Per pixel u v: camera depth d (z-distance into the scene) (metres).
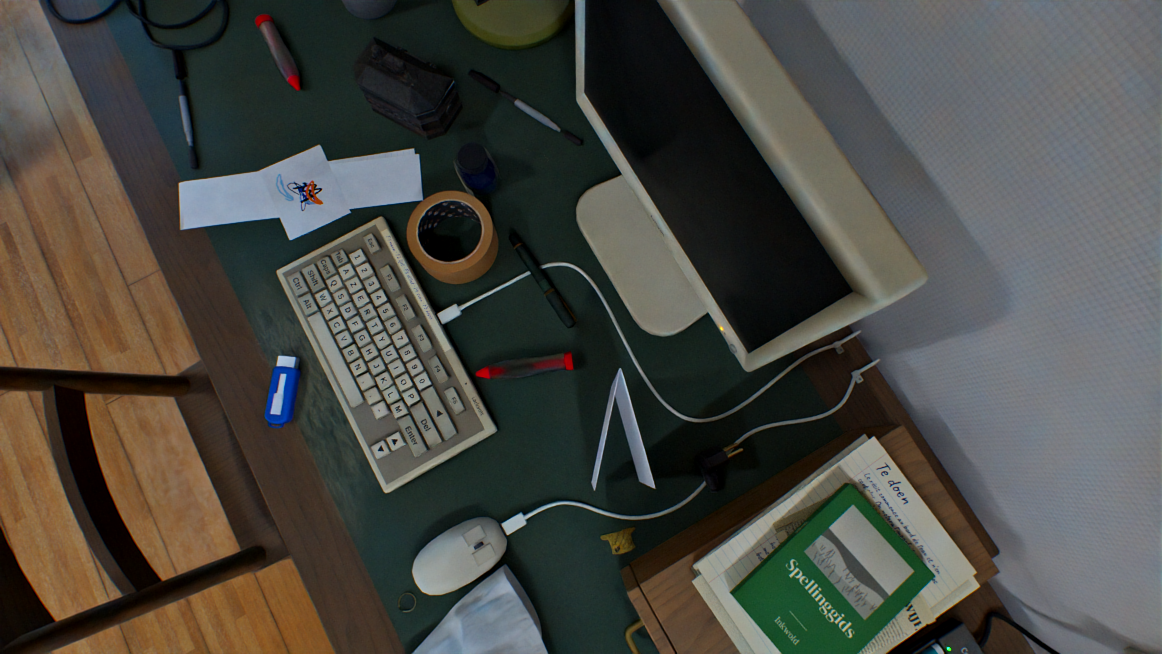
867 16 0.507
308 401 0.730
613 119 0.638
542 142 0.793
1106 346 0.460
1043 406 0.551
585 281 0.757
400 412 0.704
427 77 0.724
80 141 1.612
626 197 0.762
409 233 0.718
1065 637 0.705
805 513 0.576
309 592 0.690
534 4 0.803
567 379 0.734
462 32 0.824
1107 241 0.417
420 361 0.718
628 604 0.686
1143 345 0.432
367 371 0.720
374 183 0.782
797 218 0.402
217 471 1.004
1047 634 0.736
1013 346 0.547
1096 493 0.546
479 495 0.709
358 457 0.718
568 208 0.776
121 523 0.815
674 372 0.735
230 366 0.739
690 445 0.719
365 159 0.789
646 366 0.737
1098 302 0.447
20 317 1.522
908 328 0.677
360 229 0.754
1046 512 0.622
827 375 0.734
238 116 0.802
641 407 0.728
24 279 1.541
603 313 0.750
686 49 0.422
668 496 0.708
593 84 0.639
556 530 0.701
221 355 0.742
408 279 0.741
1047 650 0.701
